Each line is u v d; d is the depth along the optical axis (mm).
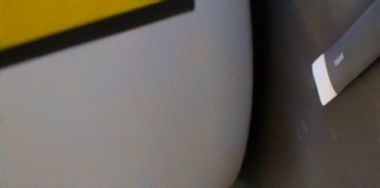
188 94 191
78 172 164
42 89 151
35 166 154
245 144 235
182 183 204
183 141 195
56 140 157
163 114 183
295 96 211
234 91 211
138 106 175
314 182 209
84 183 167
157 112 181
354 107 175
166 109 184
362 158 176
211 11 194
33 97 150
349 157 183
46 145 155
